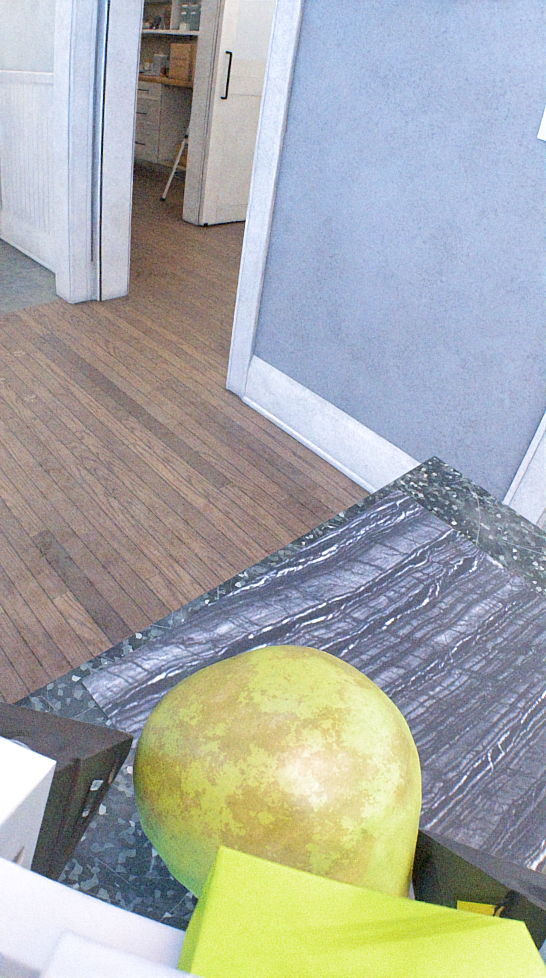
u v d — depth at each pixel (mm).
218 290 3045
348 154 1492
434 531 410
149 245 3505
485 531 420
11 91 2709
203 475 1879
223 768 100
